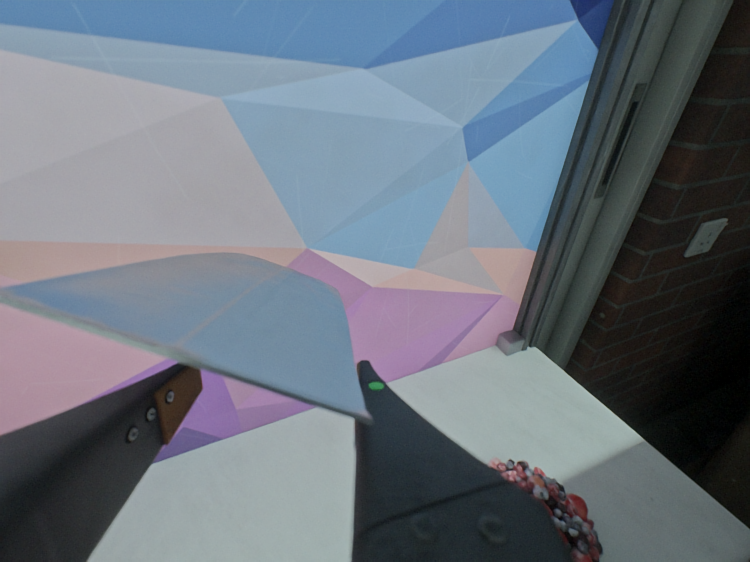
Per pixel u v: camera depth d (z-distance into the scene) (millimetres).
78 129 306
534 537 56
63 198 327
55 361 402
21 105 284
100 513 80
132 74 301
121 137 321
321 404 72
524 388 665
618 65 458
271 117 361
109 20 279
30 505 64
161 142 335
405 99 407
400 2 354
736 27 561
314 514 483
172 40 300
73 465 73
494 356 735
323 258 474
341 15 340
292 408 607
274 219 419
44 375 406
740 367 1612
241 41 319
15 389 401
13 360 384
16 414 416
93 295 87
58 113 296
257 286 157
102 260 367
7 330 366
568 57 464
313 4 326
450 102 431
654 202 722
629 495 503
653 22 442
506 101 461
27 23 263
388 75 386
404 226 501
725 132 643
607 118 495
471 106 445
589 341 935
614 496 502
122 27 284
